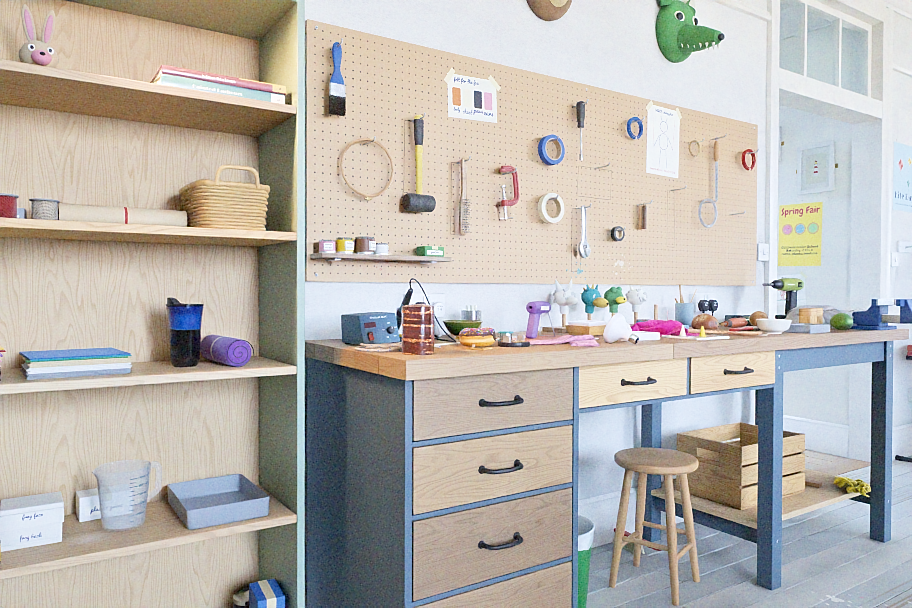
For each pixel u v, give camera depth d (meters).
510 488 1.699
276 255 1.838
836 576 2.485
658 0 2.958
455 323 2.059
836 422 4.327
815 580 2.450
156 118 1.752
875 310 2.710
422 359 1.506
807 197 4.478
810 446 4.447
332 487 1.877
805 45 3.708
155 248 1.814
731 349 2.133
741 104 3.302
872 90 4.109
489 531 1.664
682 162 3.025
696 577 2.430
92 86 1.476
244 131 1.894
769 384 2.338
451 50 2.365
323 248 2.017
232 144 1.923
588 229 2.710
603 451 2.808
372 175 2.176
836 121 4.318
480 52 2.434
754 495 2.596
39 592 1.678
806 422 4.477
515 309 2.539
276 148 1.834
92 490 1.716
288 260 1.758
